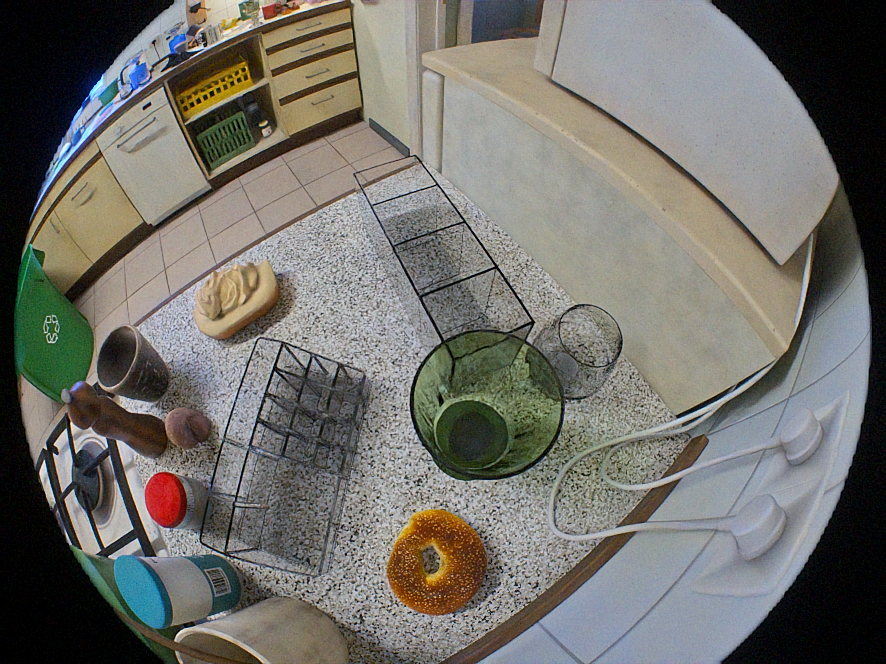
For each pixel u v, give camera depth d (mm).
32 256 746
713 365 300
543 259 464
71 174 926
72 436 342
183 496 278
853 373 127
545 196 392
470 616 288
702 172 263
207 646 178
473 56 396
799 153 152
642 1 183
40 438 1044
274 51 1336
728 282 244
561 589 278
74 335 1170
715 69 180
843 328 181
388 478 351
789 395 236
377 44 1444
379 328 426
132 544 314
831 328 213
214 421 368
